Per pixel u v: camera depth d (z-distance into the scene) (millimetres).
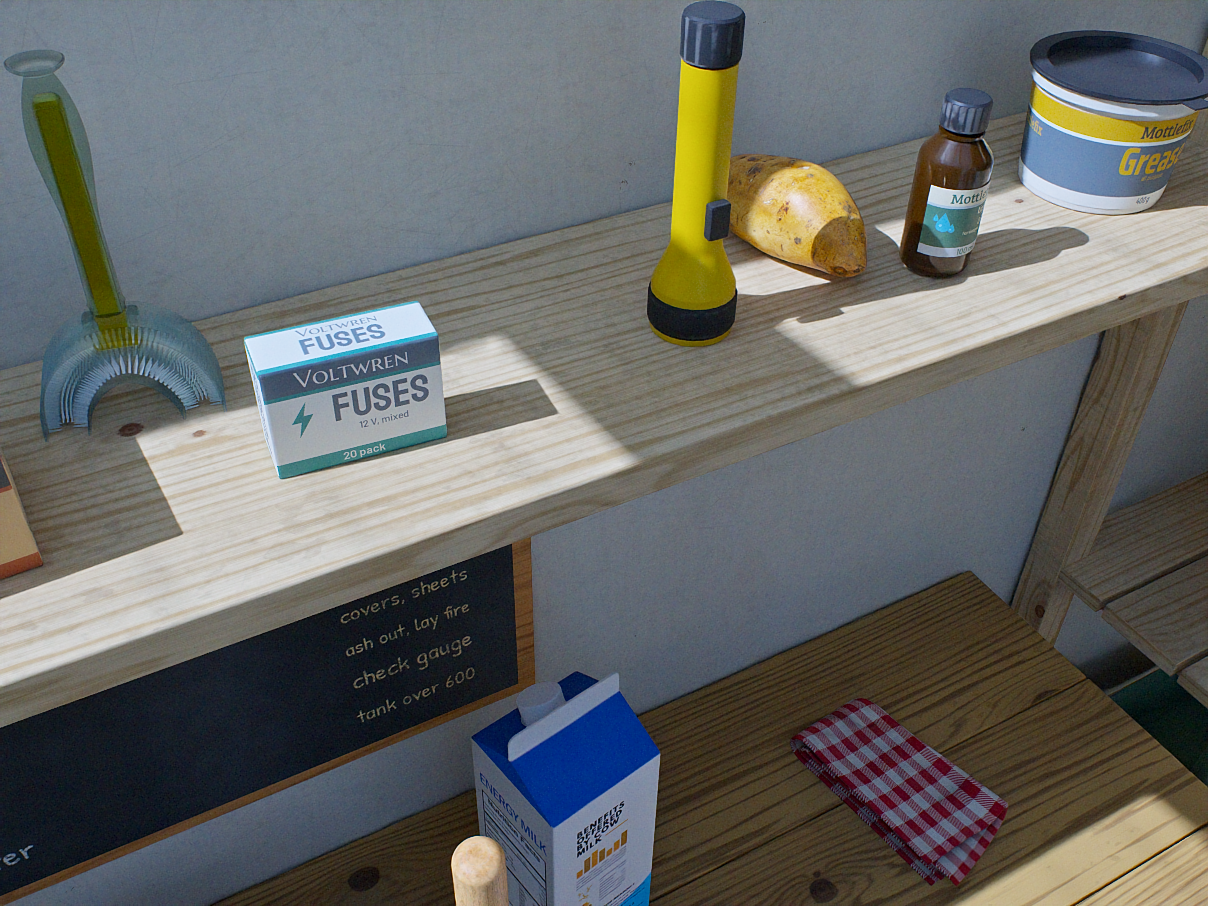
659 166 683
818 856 905
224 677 734
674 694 1021
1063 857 908
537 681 912
